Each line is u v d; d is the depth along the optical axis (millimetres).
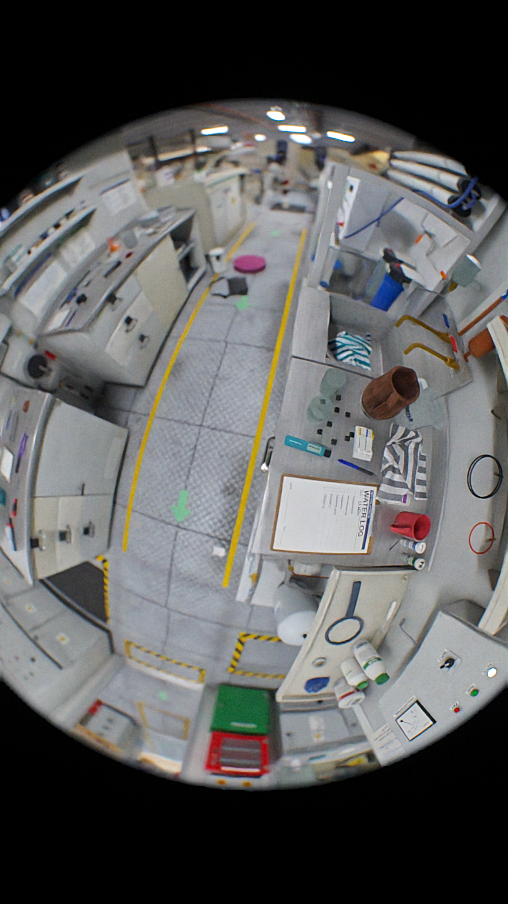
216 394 1555
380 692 252
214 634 1208
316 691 371
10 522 489
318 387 605
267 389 1560
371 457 544
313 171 2287
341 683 374
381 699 173
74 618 991
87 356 1027
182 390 1563
